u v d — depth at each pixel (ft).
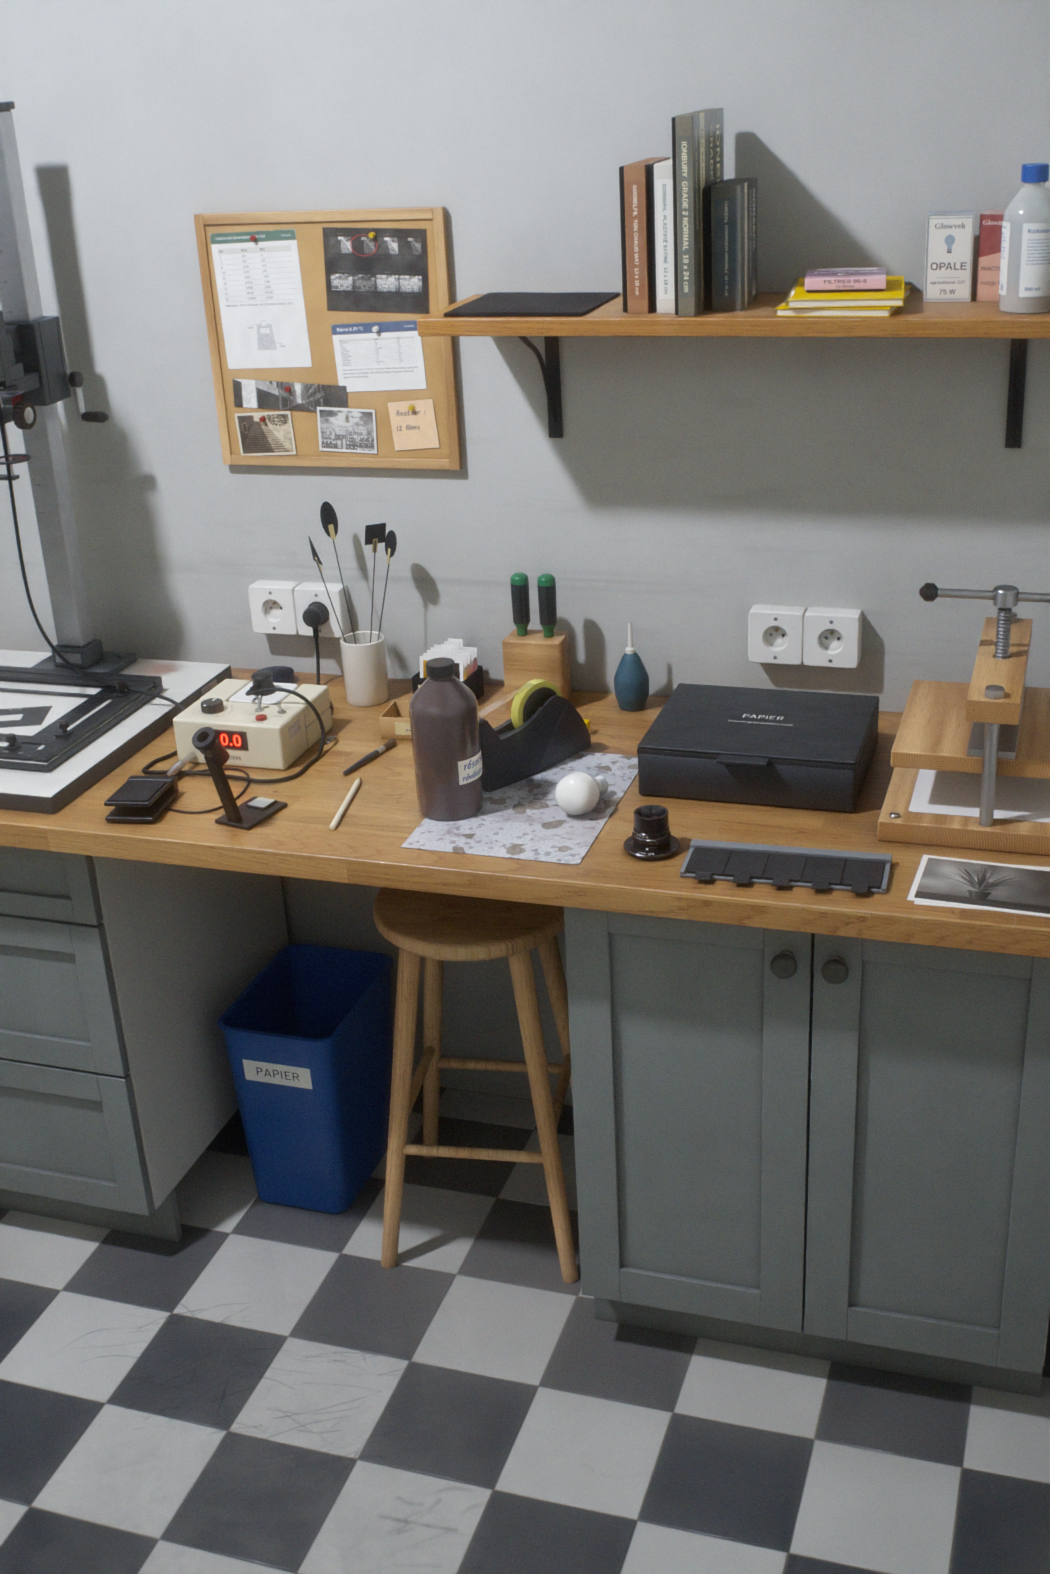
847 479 8.136
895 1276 7.550
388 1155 8.686
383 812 7.714
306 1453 7.730
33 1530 7.383
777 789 7.504
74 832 7.711
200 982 9.182
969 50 7.217
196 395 9.040
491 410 8.558
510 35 7.786
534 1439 7.741
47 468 8.918
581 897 7.004
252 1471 7.644
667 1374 8.080
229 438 9.035
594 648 8.913
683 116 6.978
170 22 8.258
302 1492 7.517
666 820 7.125
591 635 8.889
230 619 9.541
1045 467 7.824
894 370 7.861
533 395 8.457
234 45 8.206
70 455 9.435
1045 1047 6.829
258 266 8.589
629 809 7.609
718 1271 7.851
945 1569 6.954
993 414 7.801
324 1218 9.303
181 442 9.183
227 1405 8.032
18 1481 7.647
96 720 8.491
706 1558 7.075
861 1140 7.315
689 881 6.935
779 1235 7.625
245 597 9.452
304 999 9.855
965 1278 7.437
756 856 7.044
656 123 7.745
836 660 8.397
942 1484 7.369
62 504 9.013
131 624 9.764
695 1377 8.051
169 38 8.292
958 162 7.412
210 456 9.163
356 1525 7.331
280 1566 7.146
